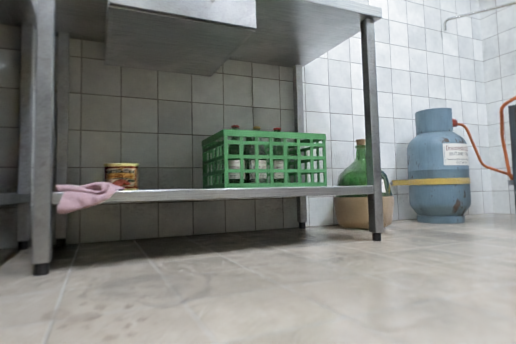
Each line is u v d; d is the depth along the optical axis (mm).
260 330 502
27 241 1326
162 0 1029
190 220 1621
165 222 1576
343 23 1390
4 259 1118
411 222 1961
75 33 1424
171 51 1312
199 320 546
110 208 1491
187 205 1620
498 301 601
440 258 969
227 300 643
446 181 1826
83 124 1472
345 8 1284
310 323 523
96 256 1130
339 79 2013
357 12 1307
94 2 1197
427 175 1871
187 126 1645
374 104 1334
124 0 987
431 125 1916
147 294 693
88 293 711
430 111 1922
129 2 992
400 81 2199
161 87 1610
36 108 894
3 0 1209
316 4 1242
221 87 1725
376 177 1313
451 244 1195
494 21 2461
